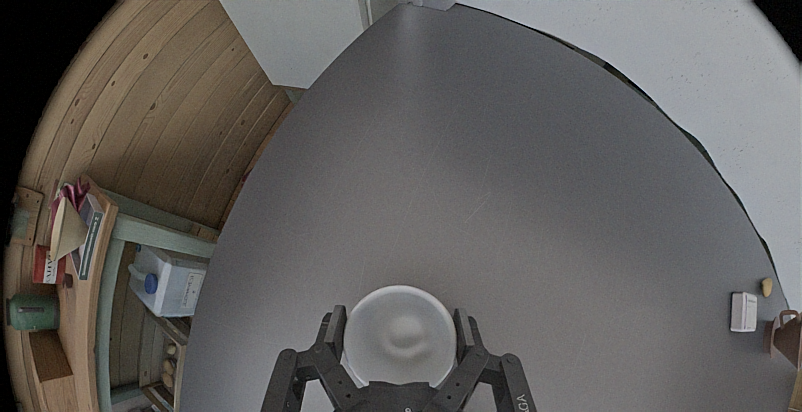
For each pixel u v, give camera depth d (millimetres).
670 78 201
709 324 260
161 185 559
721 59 93
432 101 242
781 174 134
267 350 230
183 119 505
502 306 242
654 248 254
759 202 230
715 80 133
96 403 204
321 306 233
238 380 227
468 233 242
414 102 241
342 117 237
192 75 417
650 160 258
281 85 809
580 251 248
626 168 254
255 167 231
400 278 238
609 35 206
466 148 243
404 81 241
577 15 197
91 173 225
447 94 243
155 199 557
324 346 145
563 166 249
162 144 475
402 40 242
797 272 208
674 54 157
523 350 243
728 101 144
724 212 269
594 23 197
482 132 244
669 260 256
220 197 913
